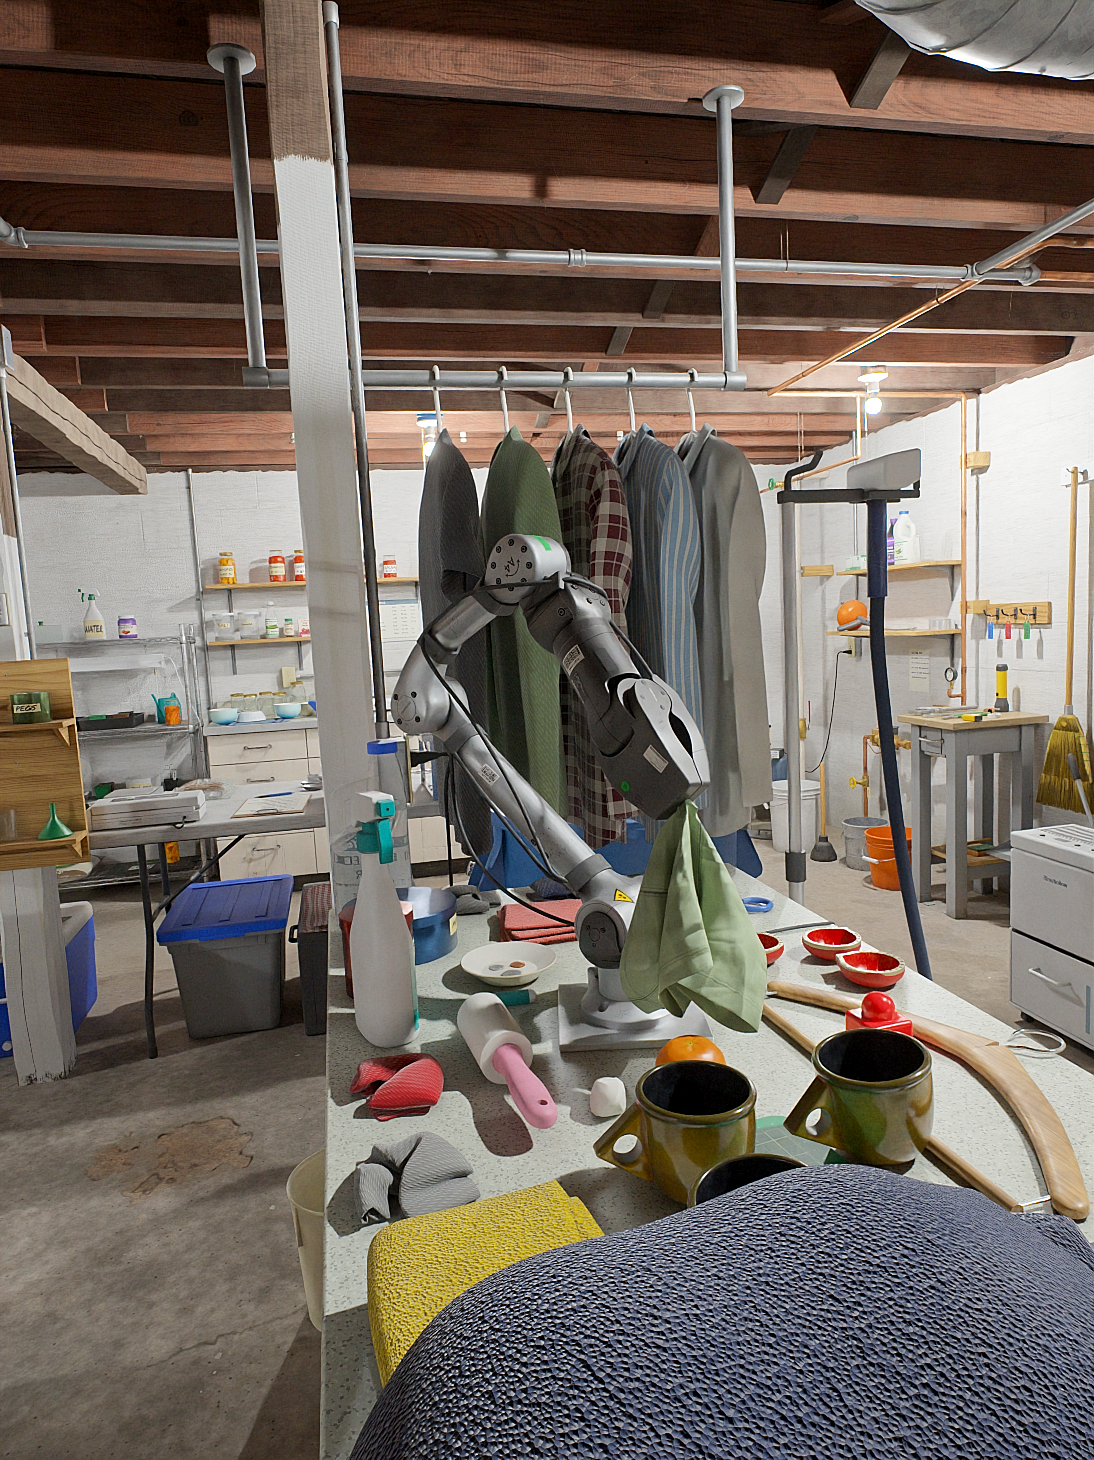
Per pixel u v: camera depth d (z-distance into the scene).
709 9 1.680
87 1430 1.566
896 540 4.538
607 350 3.309
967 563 4.253
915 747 4.029
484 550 1.867
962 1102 0.793
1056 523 3.719
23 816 2.724
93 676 4.946
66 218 2.191
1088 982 2.590
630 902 0.952
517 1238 0.558
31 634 2.749
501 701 1.754
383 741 1.377
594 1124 0.788
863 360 3.562
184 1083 2.777
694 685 1.544
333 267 1.376
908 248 2.686
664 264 2.253
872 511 1.491
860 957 1.082
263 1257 1.980
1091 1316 0.290
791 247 2.606
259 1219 2.109
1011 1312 0.286
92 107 1.828
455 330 3.205
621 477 1.684
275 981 3.103
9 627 2.681
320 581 1.417
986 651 4.173
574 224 2.463
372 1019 0.950
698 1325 0.291
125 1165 2.362
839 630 4.859
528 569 0.962
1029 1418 0.254
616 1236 0.344
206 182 1.894
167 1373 1.679
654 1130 0.658
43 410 3.148
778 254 2.599
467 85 1.602
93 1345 1.756
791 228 2.600
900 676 4.825
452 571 1.440
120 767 5.022
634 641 1.710
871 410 3.681
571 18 1.627
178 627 5.017
